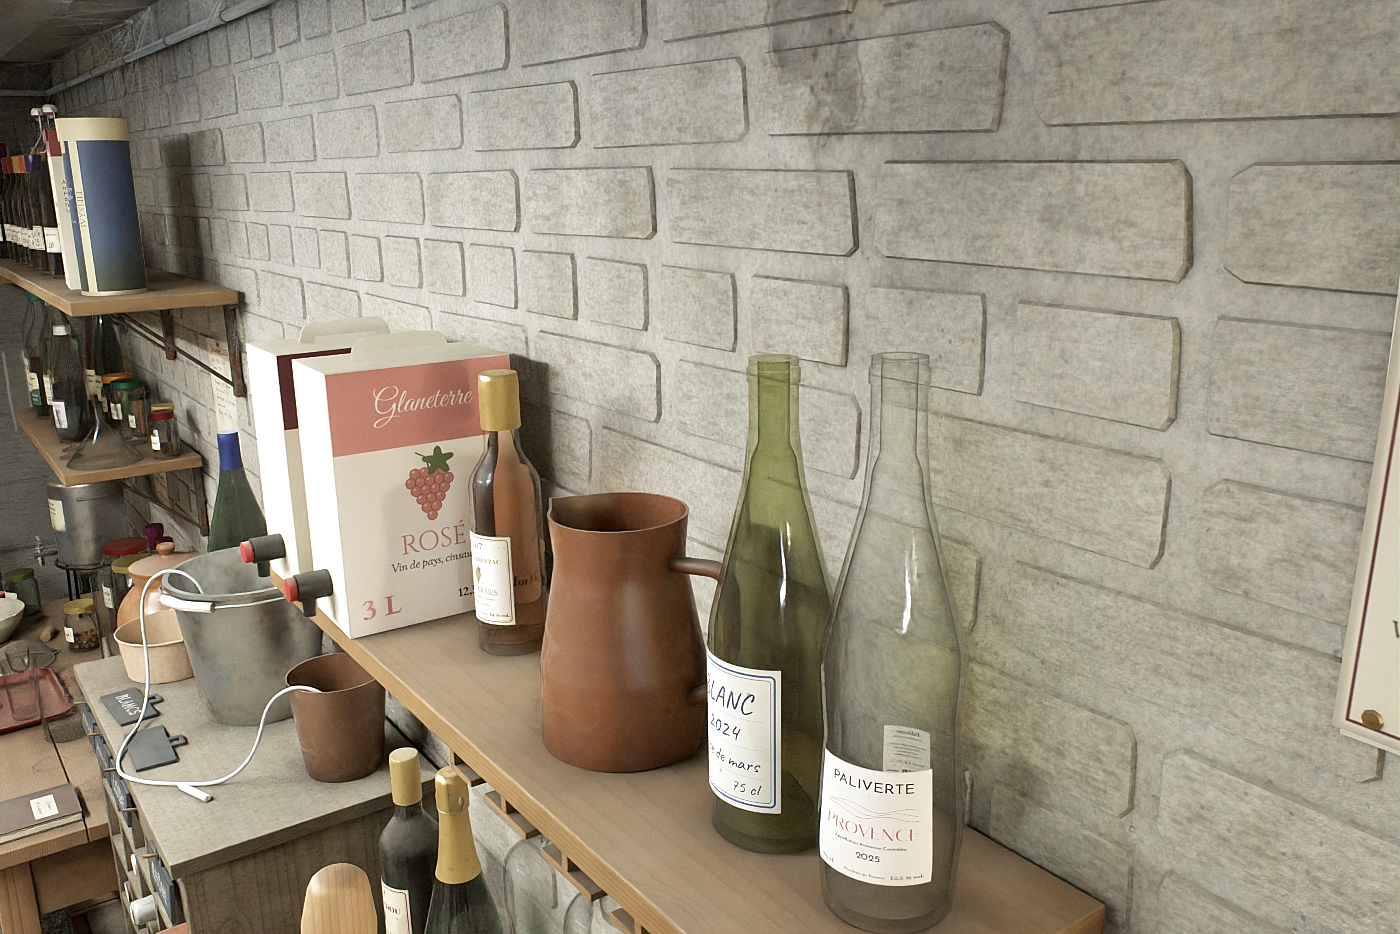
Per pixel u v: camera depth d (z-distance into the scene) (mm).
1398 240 474
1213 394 553
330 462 998
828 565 805
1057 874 681
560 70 995
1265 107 510
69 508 2761
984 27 625
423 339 1068
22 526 3353
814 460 800
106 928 2753
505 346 1161
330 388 979
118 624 2009
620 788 779
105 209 1822
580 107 978
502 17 1055
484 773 831
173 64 2056
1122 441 601
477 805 1423
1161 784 615
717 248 855
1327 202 494
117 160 1823
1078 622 638
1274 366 526
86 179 1804
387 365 1011
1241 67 516
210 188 1994
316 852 1394
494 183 1120
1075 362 612
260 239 1792
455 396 1044
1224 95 524
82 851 1957
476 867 1254
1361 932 534
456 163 1190
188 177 2097
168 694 1714
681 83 854
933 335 692
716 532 911
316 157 1532
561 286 1045
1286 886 561
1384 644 502
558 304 1054
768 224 797
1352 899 535
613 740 792
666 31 856
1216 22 521
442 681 947
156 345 2408
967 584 702
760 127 794
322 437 1007
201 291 1885
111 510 2813
